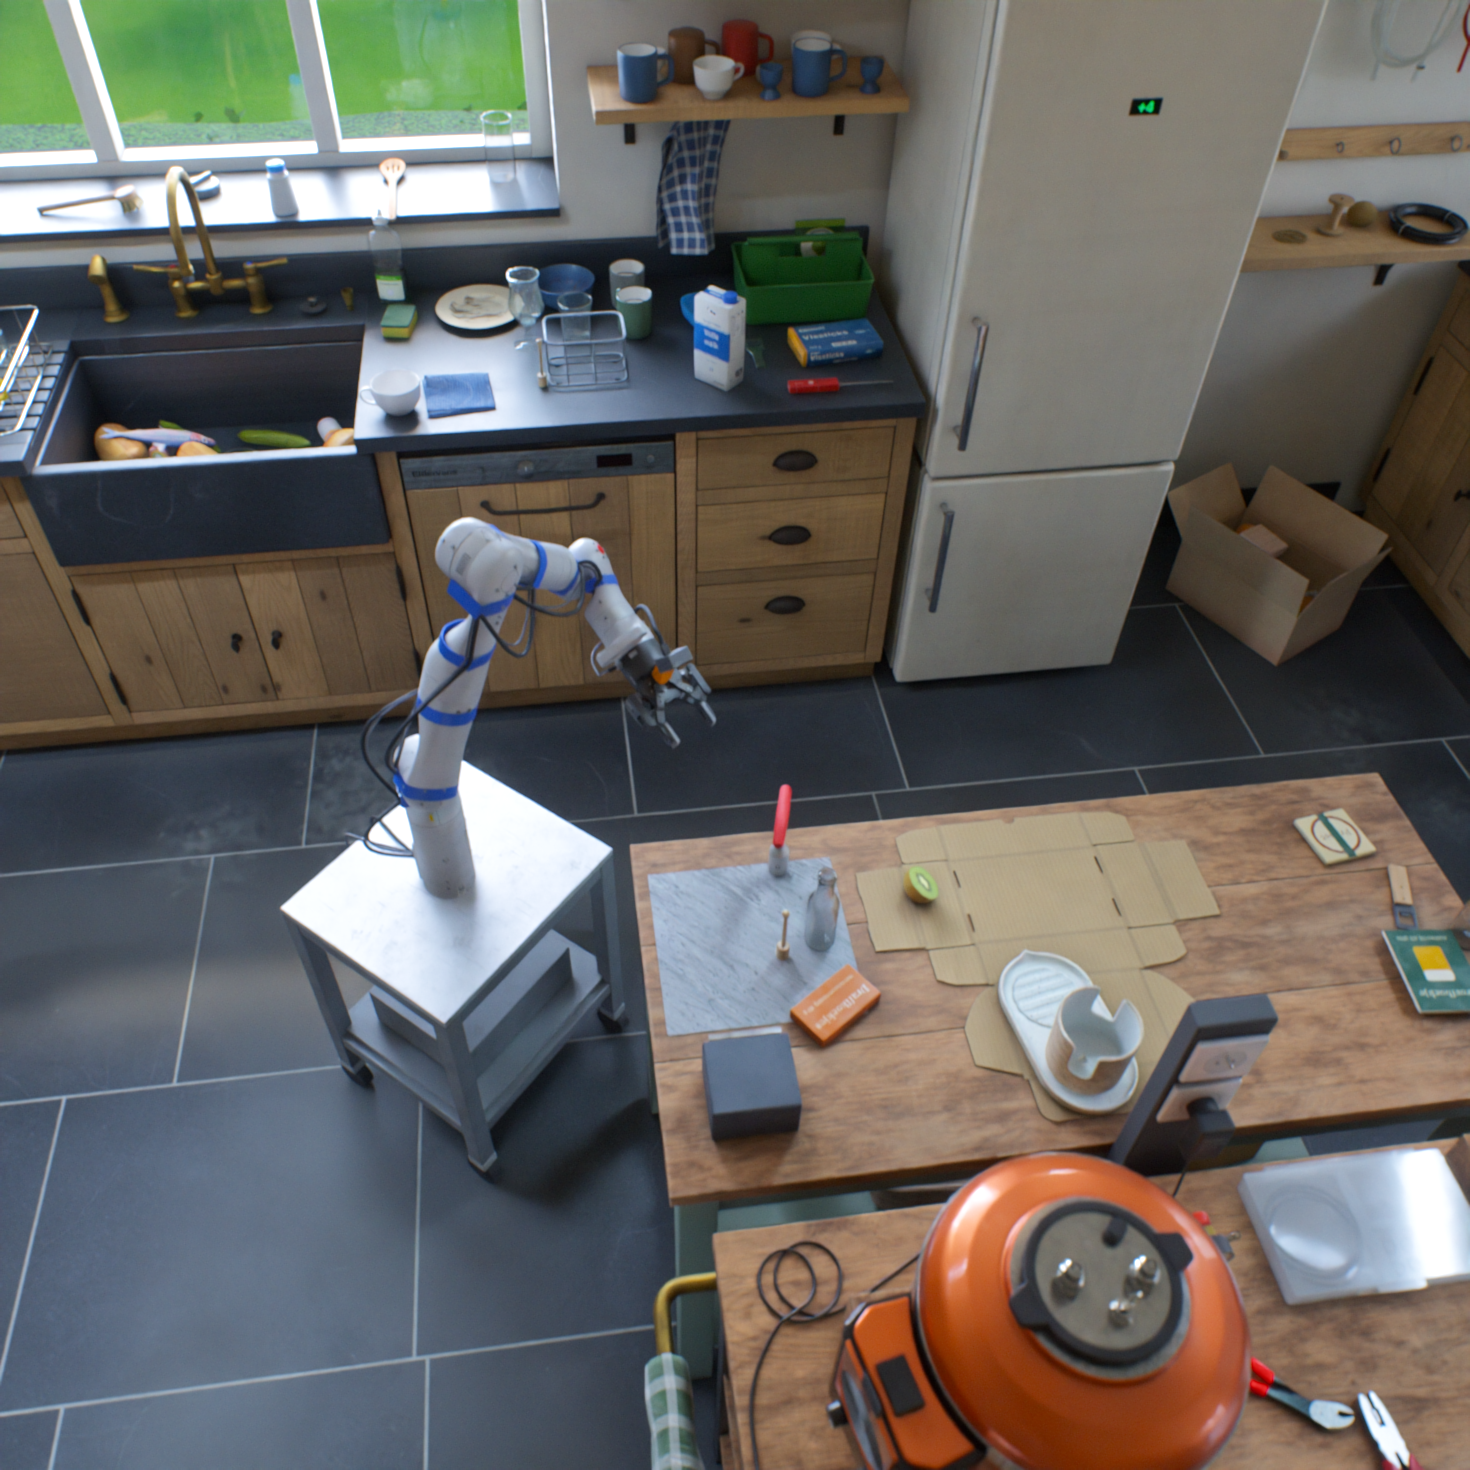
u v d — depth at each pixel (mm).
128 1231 2428
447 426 2691
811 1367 1471
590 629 3172
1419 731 3375
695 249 2991
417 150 3122
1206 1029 1434
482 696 3358
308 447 3062
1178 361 2784
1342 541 3542
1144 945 1943
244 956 2852
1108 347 2734
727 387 2788
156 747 3282
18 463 2597
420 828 2085
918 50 2725
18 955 2847
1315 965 1926
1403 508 3717
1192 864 2051
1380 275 3428
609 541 2983
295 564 2912
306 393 3080
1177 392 2842
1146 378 2805
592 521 2935
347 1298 2348
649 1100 2625
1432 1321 1515
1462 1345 1496
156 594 2921
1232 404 3677
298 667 3136
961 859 2053
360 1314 2329
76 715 3153
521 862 2278
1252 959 1932
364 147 3117
